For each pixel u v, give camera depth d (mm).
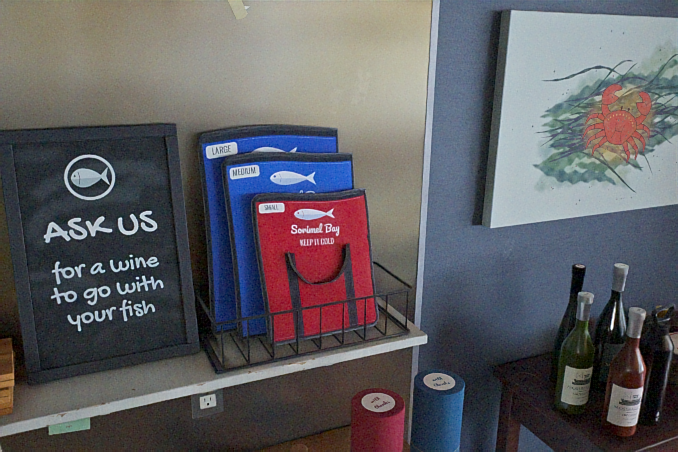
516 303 1703
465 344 1665
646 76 1621
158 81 1150
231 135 1220
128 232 1149
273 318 1158
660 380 1427
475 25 1404
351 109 1331
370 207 1419
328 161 1289
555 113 1527
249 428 1448
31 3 1032
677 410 1529
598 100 1574
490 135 1501
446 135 1454
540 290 1728
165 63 1147
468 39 1407
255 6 1186
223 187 1206
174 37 1141
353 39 1288
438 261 1548
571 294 1567
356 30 1286
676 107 1701
